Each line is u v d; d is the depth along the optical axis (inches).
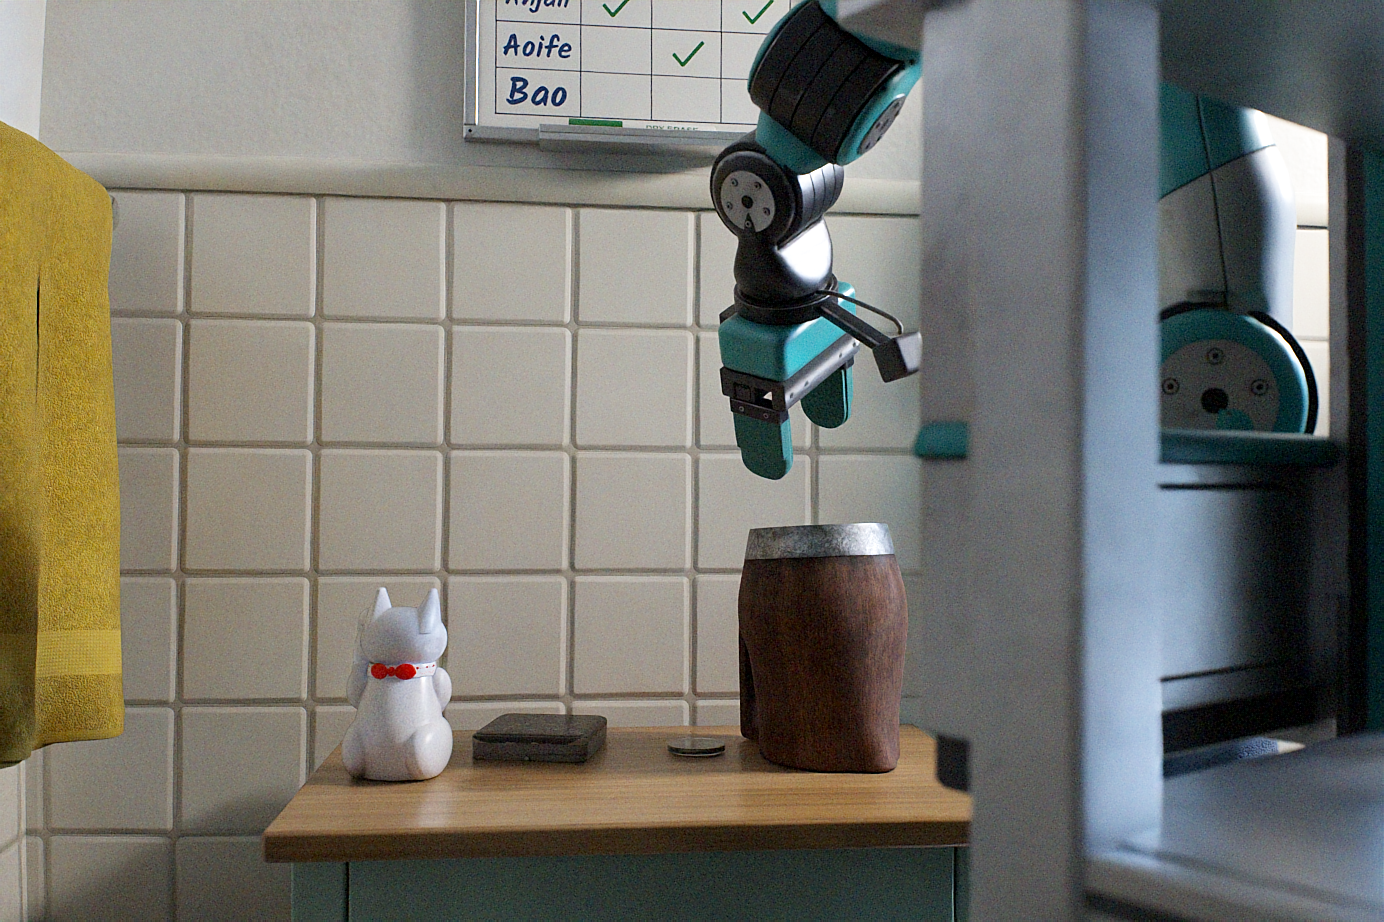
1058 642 14.19
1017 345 14.72
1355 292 22.91
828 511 45.91
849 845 32.62
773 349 32.76
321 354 44.07
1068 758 14.06
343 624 43.88
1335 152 23.33
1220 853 13.88
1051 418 14.33
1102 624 14.27
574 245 45.16
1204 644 20.51
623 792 35.02
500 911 32.65
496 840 31.62
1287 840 14.37
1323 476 23.12
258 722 43.47
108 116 43.50
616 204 45.22
